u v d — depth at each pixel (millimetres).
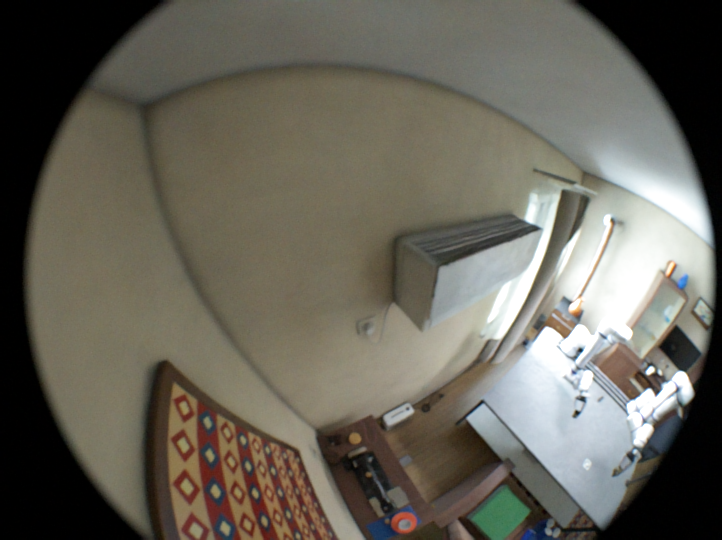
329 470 924
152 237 248
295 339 680
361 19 134
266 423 524
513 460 1056
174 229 328
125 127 112
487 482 797
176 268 333
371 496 751
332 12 111
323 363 824
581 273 1916
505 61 186
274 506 226
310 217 491
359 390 1131
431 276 530
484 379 2073
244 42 131
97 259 102
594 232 1591
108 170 104
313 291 612
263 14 83
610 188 1172
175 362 240
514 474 939
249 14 73
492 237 698
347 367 924
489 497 746
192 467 128
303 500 355
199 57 114
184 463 120
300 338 688
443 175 602
